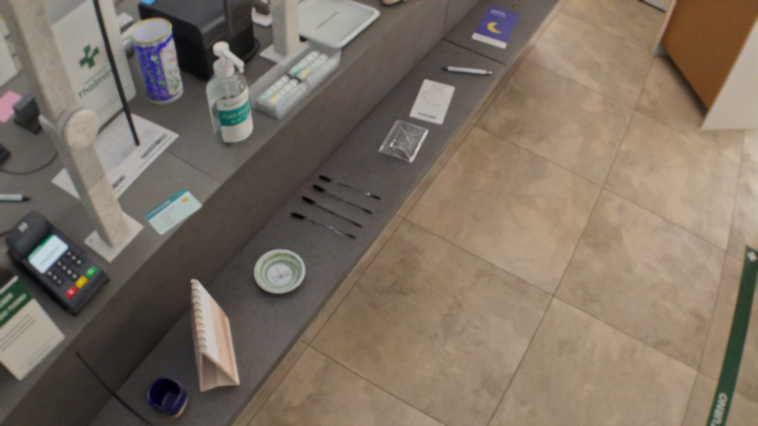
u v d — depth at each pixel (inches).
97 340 32.84
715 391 68.82
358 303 74.94
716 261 82.41
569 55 111.85
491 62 61.72
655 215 87.32
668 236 84.86
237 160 39.62
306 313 42.03
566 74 107.74
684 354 72.32
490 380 69.34
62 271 31.26
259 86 44.51
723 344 73.36
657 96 106.44
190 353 39.36
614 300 77.26
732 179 93.99
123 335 35.26
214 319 37.34
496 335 73.20
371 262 78.96
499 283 78.05
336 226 46.99
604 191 89.65
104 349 33.89
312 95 44.15
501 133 96.01
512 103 100.99
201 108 42.67
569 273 79.65
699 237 85.21
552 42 114.17
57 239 32.67
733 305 77.49
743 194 91.92
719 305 77.41
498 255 80.86
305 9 51.01
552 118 99.38
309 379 68.11
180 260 37.84
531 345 72.53
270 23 49.56
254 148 40.40
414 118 55.31
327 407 66.10
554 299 76.93
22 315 27.53
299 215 46.93
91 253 34.18
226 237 42.11
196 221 37.47
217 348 35.79
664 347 72.93
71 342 30.46
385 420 65.56
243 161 39.60
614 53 114.10
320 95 44.86
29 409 28.84
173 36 42.55
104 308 32.23
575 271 79.92
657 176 92.70
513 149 93.89
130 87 42.14
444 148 54.00
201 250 39.74
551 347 72.46
